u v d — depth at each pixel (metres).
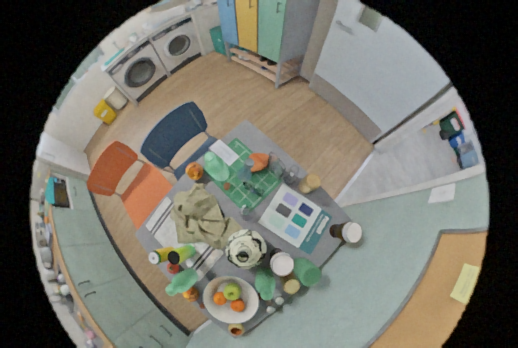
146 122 1.503
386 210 0.566
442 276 0.153
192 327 1.307
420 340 0.098
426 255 0.245
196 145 1.472
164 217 0.669
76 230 0.825
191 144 1.473
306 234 0.667
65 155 0.881
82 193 1.142
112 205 1.410
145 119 1.507
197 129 0.859
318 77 1.316
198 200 0.619
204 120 0.827
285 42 0.901
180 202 0.628
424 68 0.309
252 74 1.567
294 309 0.580
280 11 0.540
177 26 0.850
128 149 0.768
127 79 1.047
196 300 0.600
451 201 0.228
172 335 1.028
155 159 0.765
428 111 0.610
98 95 1.084
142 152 0.658
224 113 1.507
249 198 0.681
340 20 0.503
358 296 0.372
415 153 1.512
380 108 1.050
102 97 1.185
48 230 0.433
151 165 0.976
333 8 0.422
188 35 1.088
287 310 0.612
